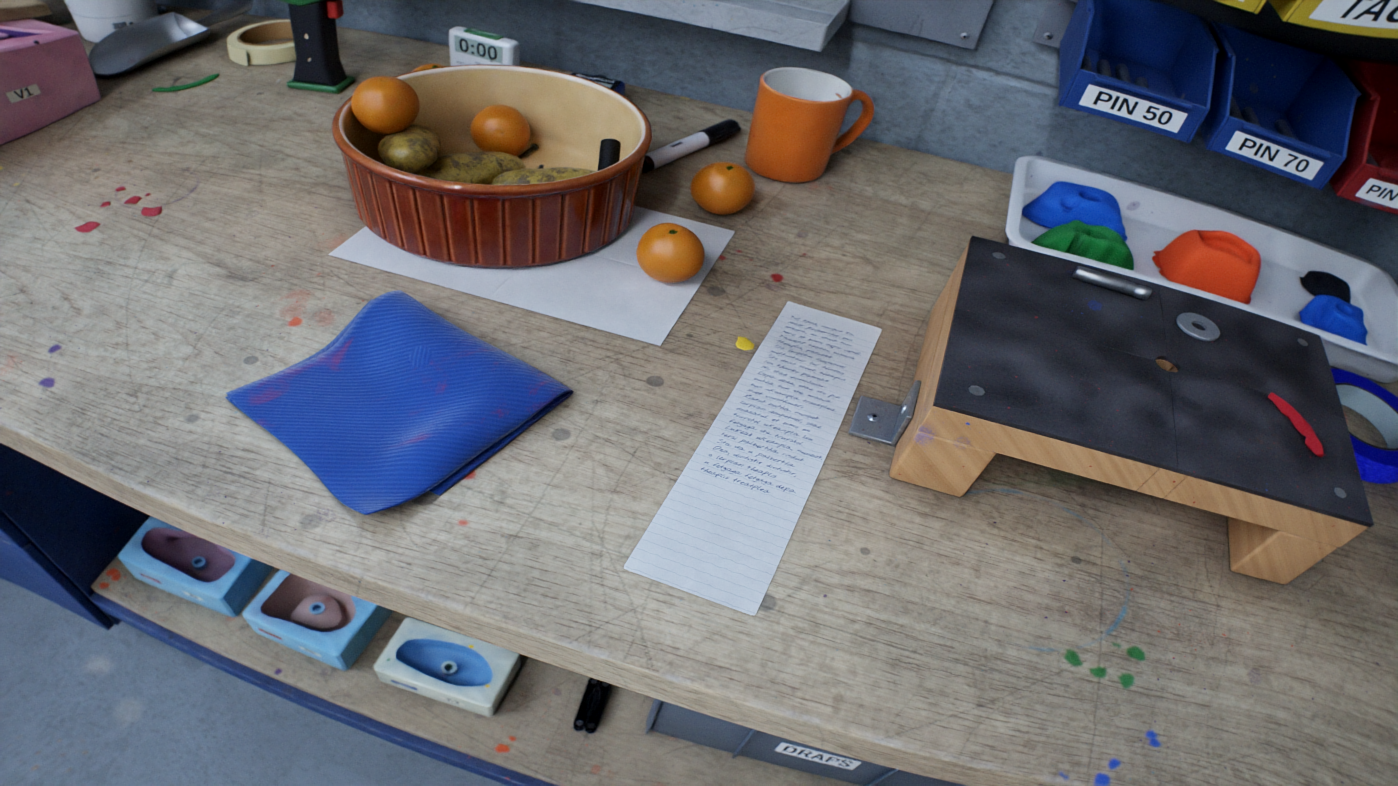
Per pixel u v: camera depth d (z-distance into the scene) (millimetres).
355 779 1087
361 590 433
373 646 1034
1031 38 756
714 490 485
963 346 488
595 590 427
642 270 641
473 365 509
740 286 642
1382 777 388
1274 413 476
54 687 1103
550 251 614
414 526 444
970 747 383
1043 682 414
